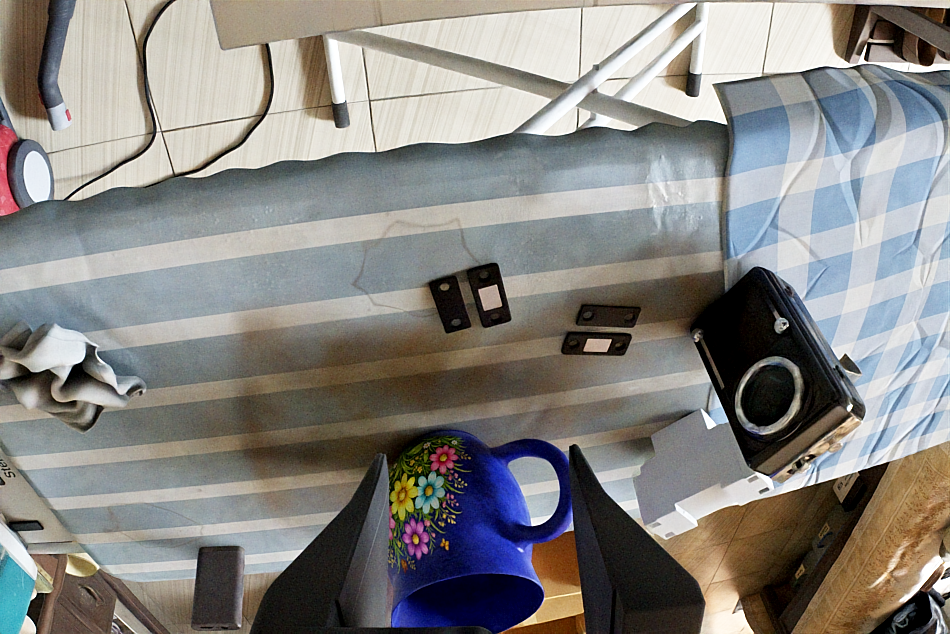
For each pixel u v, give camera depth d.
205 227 0.330
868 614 2.261
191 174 1.244
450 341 0.408
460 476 0.405
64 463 0.426
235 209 0.327
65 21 0.982
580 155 0.341
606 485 0.539
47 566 1.335
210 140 1.213
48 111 1.070
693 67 1.251
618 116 0.803
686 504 0.458
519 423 0.468
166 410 0.408
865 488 2.338
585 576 0.198
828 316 0.451
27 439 0.405
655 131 0.350
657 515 0.460
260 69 1.144
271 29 0.289
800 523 2.682
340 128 1.218
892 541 1.983
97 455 0.425
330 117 1.229
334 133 1.252
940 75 0.390
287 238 0.343
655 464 0.486
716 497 0.456
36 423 0.397
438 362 0.417
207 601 0.474
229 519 0.493
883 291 0.445
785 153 0.353
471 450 0.430
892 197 0.389
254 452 0.446
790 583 3.113
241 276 0.353
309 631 0.148
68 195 1.182
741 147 0.346
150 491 0.458
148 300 0.352
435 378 0.426
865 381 0.513
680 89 1.302
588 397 0.462
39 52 1.033
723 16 1.211
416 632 0.148
